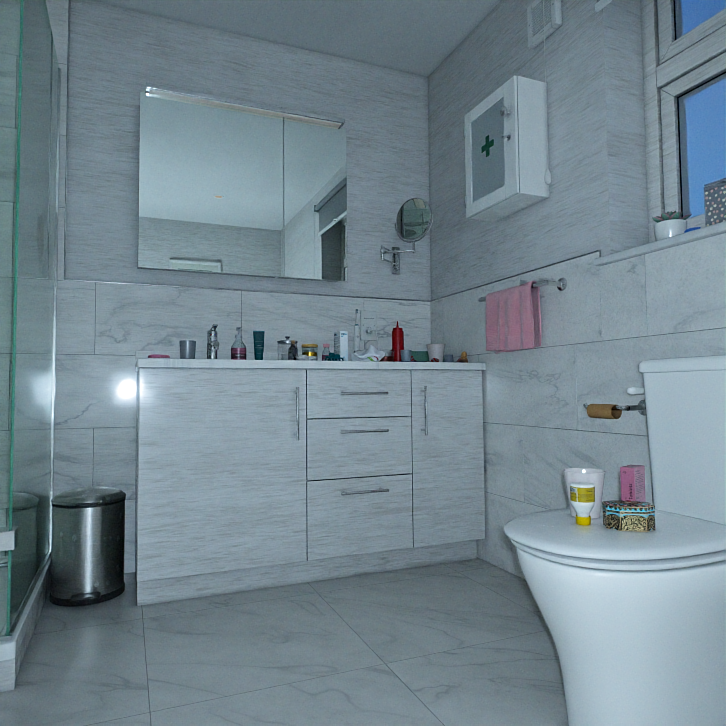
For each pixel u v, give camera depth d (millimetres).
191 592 2074
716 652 1124
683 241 1601
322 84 2821
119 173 2446
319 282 2764
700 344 1573
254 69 2694
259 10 2507
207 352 2456
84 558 2015
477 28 2619
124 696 1407
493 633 1753
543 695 1395
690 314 1602
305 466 2191
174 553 1998
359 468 2275
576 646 1129
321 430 2223
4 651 1436
